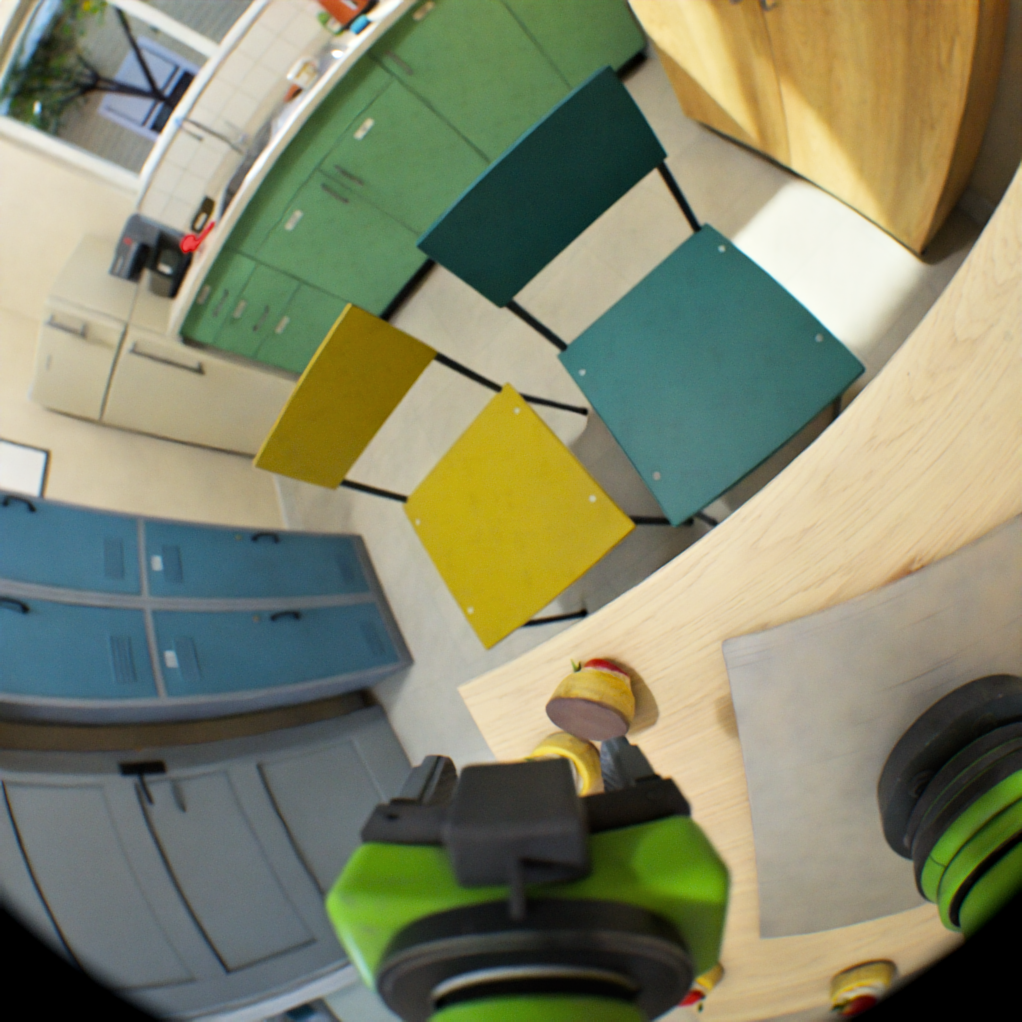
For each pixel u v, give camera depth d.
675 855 0.054
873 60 0.411
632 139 0.543
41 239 1.134
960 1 0.165
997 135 0.404
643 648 0.350
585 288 1.379
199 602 0.961
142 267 1.255
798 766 0.217
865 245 0.864
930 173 0.492
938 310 0.255
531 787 0.076
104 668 0.600
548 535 0.745
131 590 0.811
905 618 0.212
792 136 0.823
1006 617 0.149
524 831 0.059
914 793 0.117
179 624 0.862
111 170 1.244
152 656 0.732
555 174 0.555
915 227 0.647
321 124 1.135
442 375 1.662
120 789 0.503
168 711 0.720
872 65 0.423
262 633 1.049
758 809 0.217
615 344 0.764
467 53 1.158
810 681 0.244
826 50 0.489
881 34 0.347
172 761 0.699
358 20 0.991
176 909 0.294
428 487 0.941
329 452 0.779
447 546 0.869
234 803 0.730
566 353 0.820
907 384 0.267
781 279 1.004
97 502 1.198
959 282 0.242
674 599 0.349
